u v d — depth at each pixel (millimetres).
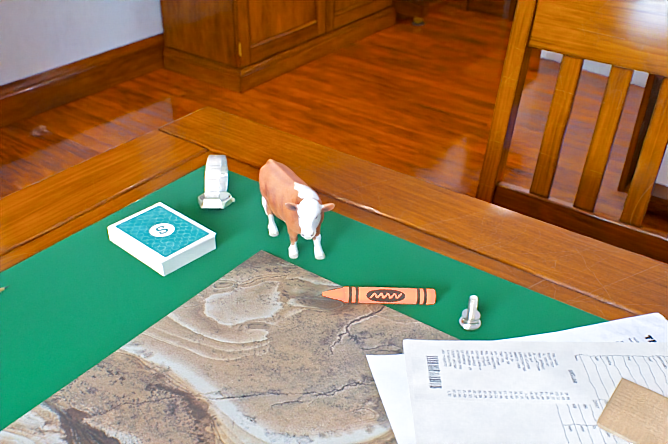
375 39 3624
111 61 2969
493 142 1158
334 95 3000
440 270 690
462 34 3727
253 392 549
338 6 3397
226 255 702
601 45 1029
